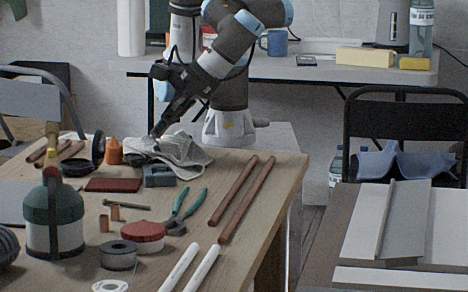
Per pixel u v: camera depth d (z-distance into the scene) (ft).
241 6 7.200
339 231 6.810
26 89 11.717
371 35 14.627
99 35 15.393
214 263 5.545
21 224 6.029
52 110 11.625
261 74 12.968
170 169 7.099
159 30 14.180
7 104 11.932
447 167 11.454
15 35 15.647
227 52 6.955
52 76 11.486
